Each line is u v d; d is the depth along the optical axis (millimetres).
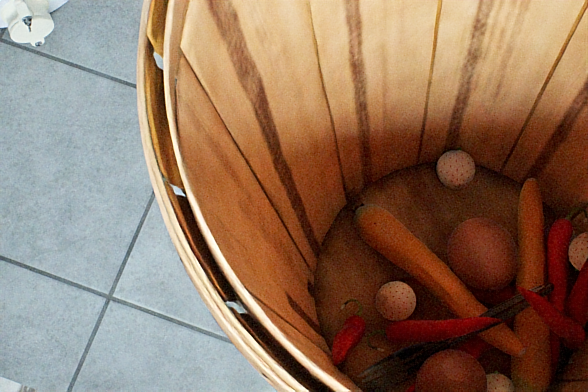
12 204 1093
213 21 671
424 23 895
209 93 682
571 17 875
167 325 1060
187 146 618
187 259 548
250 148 789
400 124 1020
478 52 937
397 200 1084
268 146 835
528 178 1048
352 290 1059
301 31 802
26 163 1105
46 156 1107
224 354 1053
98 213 1091
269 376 537
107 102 1124
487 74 964
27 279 1072
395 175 1092
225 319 538
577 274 1065
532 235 1030
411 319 1051
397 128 1025
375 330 1045
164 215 555
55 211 1091
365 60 904
